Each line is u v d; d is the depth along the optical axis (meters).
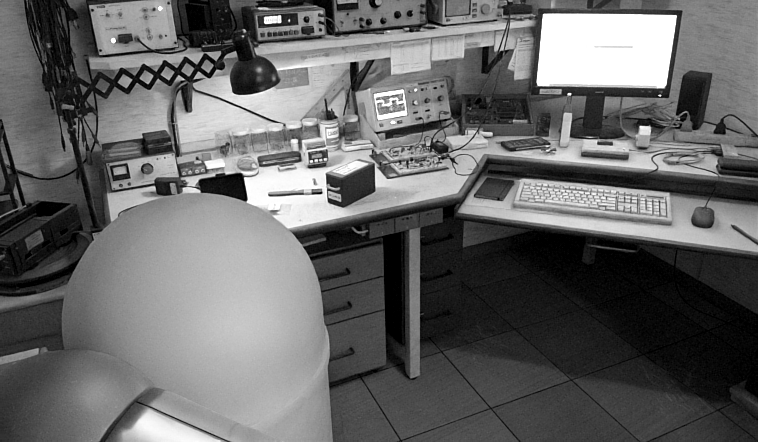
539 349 2.368
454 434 1.989
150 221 1.006
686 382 2.182
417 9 2.063
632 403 2.097
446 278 2.315
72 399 0.236
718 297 2.573
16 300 1.654
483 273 2.882
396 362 2.315
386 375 2.251
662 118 2.348
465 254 2.988
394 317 2.391
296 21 1.890
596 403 2.103
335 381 2.229
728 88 2.334
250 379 0.983
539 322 2.525
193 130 2.217
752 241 1.723
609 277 2.827
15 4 1.839
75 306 0.980
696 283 2.665
